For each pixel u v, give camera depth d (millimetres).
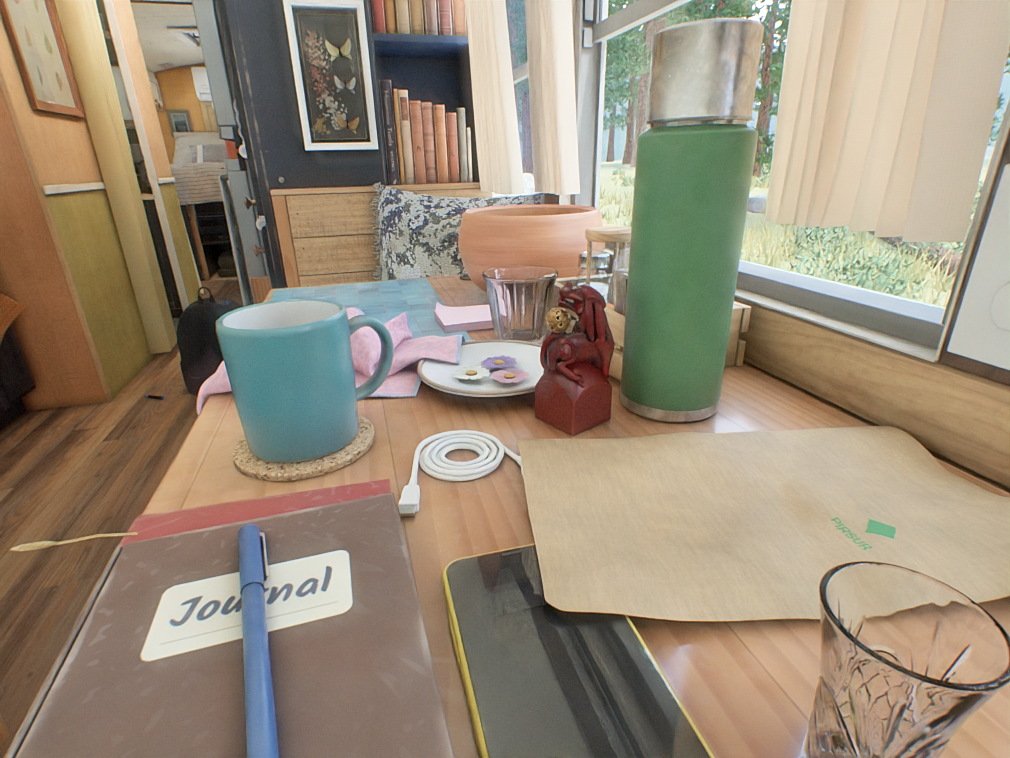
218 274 4900
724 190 350
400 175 1365
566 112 820
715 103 335
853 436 376
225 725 181
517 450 384
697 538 283
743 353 523
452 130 1355
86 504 1614
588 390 396
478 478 351
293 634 215
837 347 436
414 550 287
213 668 201
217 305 2280
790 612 235
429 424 425
